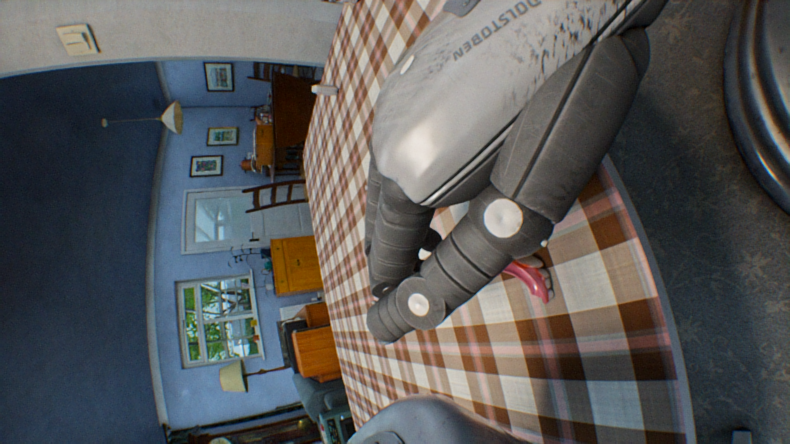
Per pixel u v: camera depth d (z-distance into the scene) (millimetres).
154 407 2230
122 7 370
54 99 1161
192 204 3510
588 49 51
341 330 685
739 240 332
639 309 110
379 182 124
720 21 281
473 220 88
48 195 1190
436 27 84
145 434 1850
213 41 547
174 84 3528
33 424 705
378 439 86
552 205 71
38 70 379
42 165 1117
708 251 397
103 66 1735
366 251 165
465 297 94
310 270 3477
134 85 2472
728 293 351
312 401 1273
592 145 60
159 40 481
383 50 346
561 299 156
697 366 396
